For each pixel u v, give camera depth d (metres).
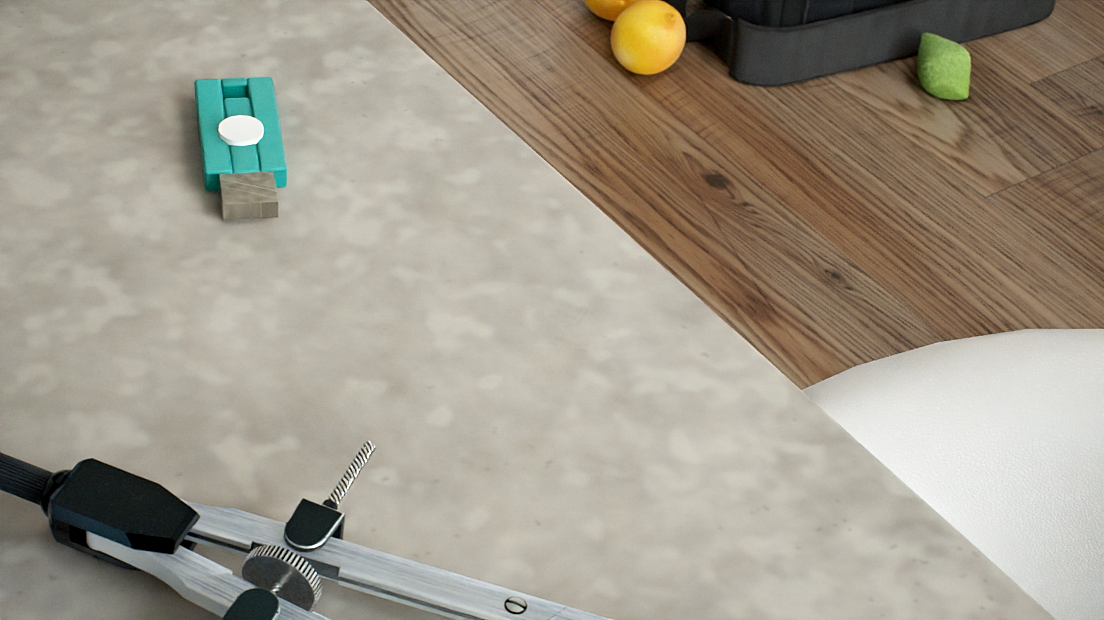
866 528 0.418
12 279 0.454
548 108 1.833
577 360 0.449
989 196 1.786
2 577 0.392
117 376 0.434
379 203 0.483
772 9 1.877
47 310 0.448
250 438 0.424
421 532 0.408
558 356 0.449
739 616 0.398
